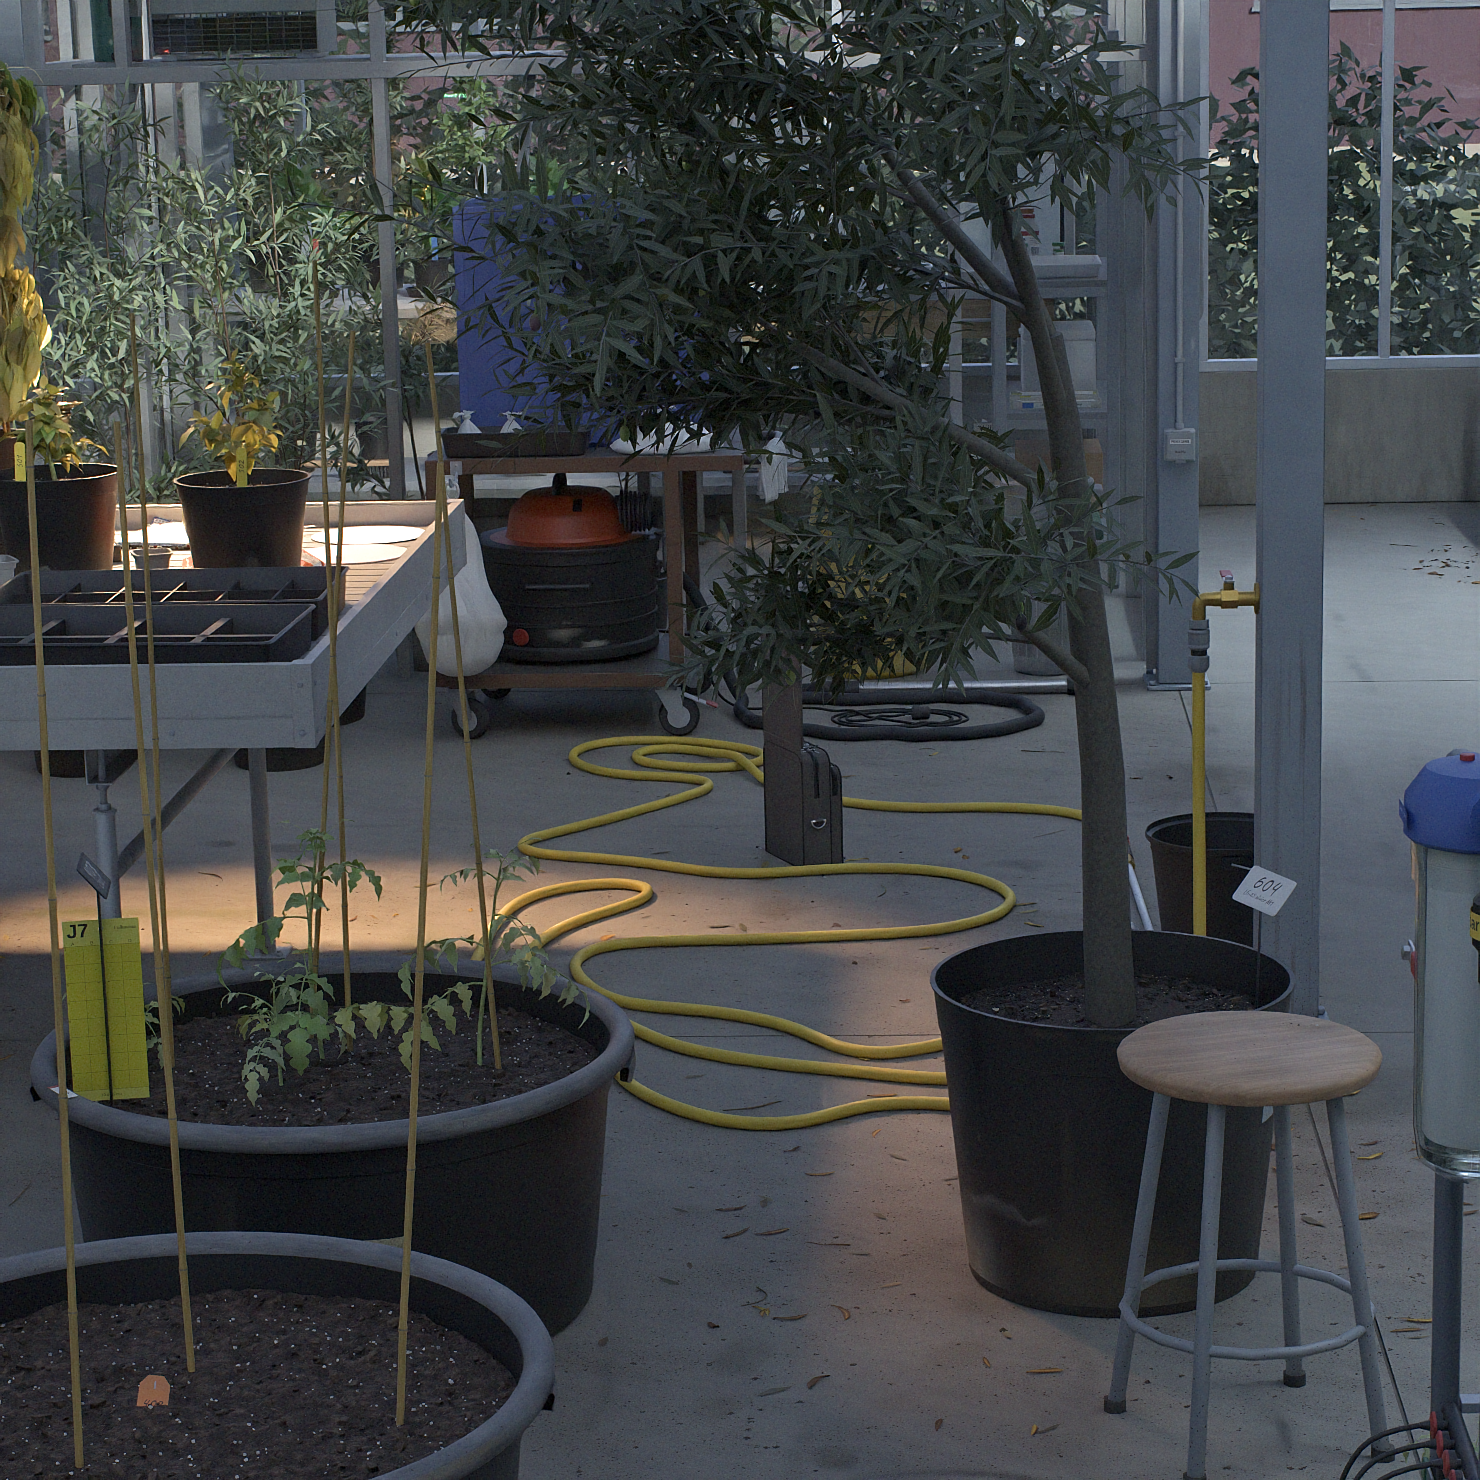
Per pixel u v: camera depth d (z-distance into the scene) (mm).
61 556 6109
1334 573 10452
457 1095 4735
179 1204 3755
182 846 7467
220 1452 3592
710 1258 4993
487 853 4809
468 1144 4492
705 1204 5213
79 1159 4640
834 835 7149
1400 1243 4986
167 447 11165
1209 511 11694
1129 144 3856
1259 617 5809
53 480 6170
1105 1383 4518
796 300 4322
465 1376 3771
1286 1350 4171
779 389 4691
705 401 4688
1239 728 8367
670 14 4364
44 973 6526
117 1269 4021
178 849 7442
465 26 4353
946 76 4221
